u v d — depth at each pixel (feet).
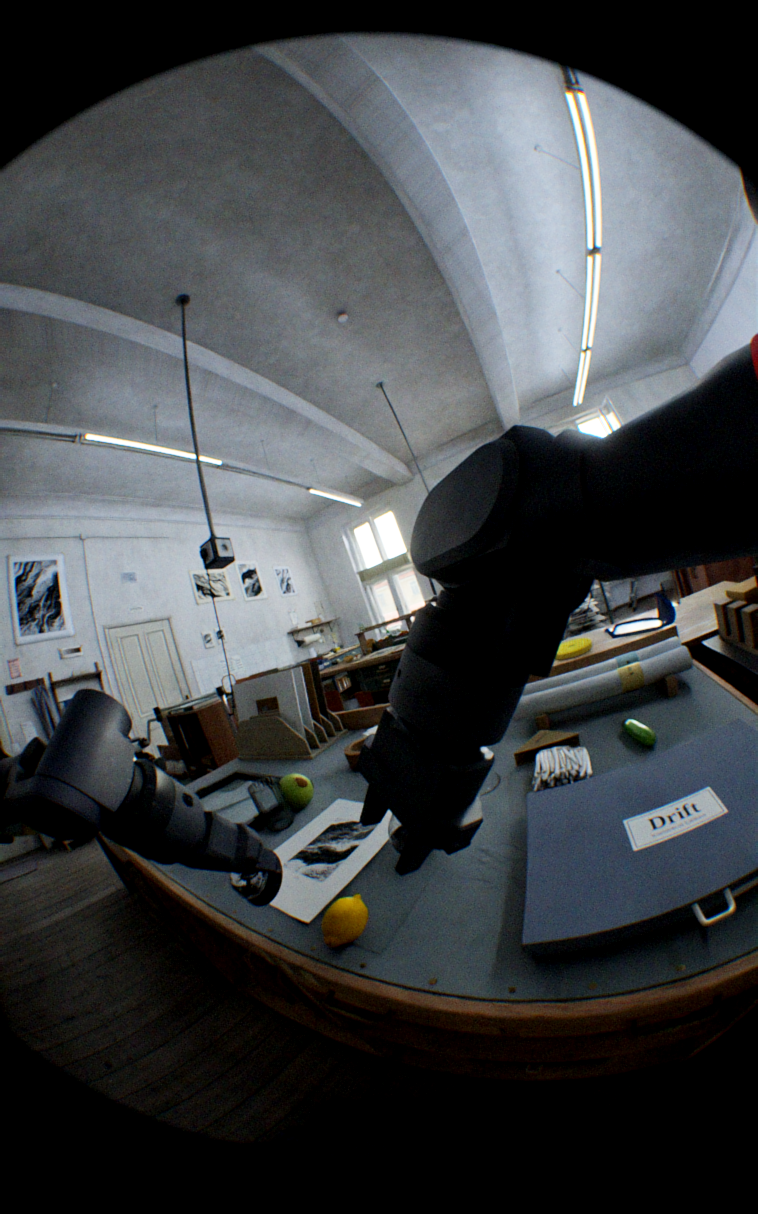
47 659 8.147
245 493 16.563
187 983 1.983
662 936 0.335
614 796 0.931
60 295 3.005
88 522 10.797
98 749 0.615
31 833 0.626
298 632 19.639
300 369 9.348
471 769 0.612
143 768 0.752
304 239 4.642
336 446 13.525
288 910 1.008
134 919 3.227
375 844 1.399
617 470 0.306
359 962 0.679
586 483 0.355
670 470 0.239
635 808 0.806
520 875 0.888
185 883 1.246
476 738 0.592
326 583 24.239
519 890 0.816
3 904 2.095
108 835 0.583
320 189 3.329
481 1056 0.540
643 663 1.682
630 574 0.373
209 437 10.995
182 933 2.194
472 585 0.582
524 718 2.058
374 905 0.970
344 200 3.748
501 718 0.603
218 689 4.241
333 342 8.565
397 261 5.895
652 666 1.621
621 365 12.275
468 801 0.651
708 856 0.418
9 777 0.495
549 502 0.379
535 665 0.491
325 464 16.685
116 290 3.857
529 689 2.269
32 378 4.424
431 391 12.783
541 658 0.490
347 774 2.416
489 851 1.095
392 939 0.765
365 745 0.824
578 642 3.340
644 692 1.742
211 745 4.094
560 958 0.463
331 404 11.848
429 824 0.584
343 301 6.995
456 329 9.112
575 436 0.389
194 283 4.796
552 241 5.076
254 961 1.767
